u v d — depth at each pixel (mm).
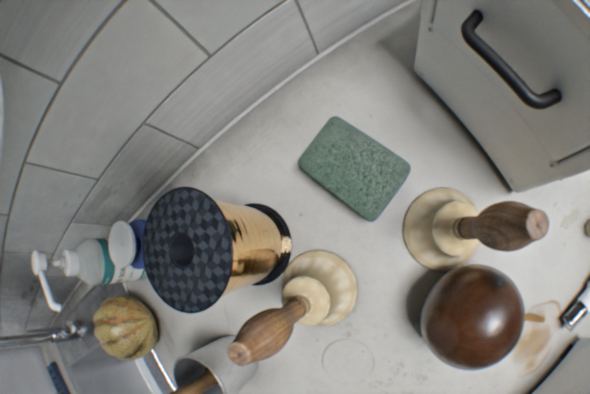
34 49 88
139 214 342
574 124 91
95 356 440
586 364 105
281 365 248
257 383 252
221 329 275
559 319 166
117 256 206
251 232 198
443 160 234
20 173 146
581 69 66
